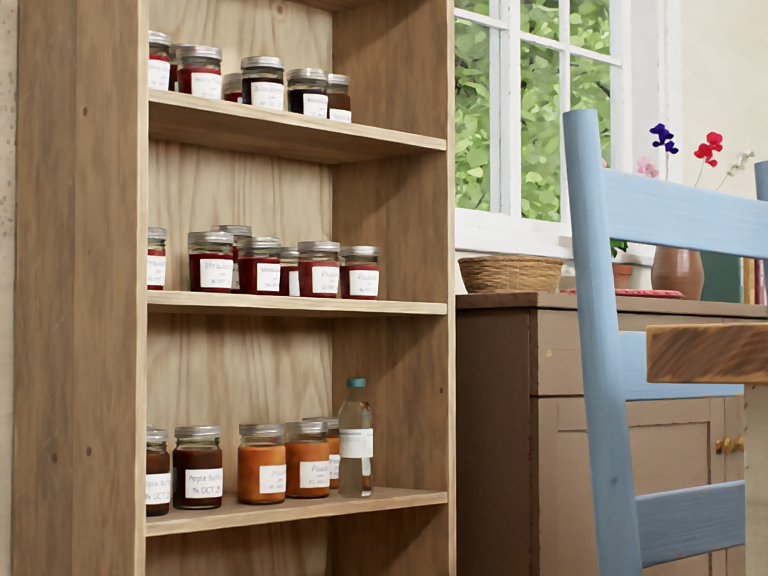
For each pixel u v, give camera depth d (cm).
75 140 226.0
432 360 270.8
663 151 389.0
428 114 273.6
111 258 219.1
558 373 269.7
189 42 262.8
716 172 409.9
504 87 348.5
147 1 218.2
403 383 275.3
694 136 401.5
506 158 347.3
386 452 277.4
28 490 230.8
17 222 237.8
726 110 415.4
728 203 135.4
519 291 287.3
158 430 225.0
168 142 258.4
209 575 262.2
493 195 343.2
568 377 272.0
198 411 261.5
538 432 264.5
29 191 233.4
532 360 266.0
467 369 275.5
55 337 227.6
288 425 254.5
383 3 282.0
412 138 263.3
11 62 238.0
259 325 273.4
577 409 273.9
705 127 406.1
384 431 278.0
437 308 267.0
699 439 308.6
